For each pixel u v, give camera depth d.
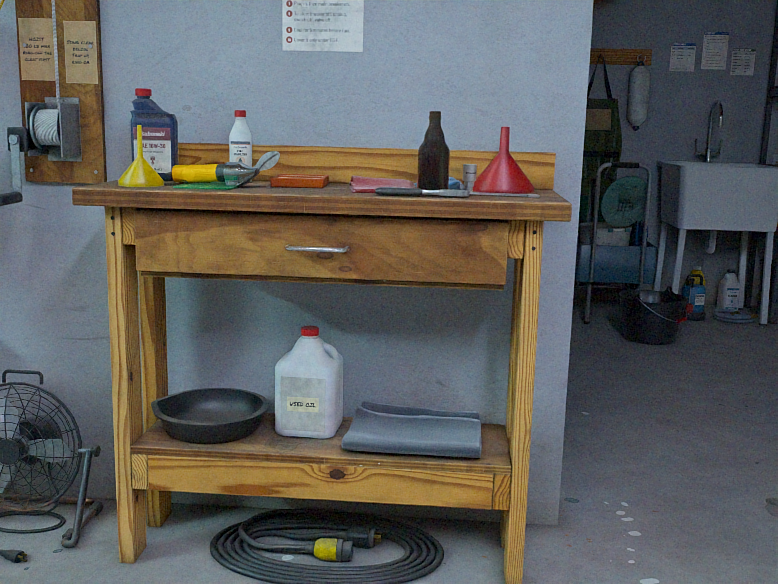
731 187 4.597
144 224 1.884
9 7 2.170
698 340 4.393
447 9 2.087
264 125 2.178
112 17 2.155
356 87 2.141
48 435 2.261
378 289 2.238
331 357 2.104
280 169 2.168
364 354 2.276
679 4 4.993
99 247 2.276
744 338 4.459
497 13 2.080
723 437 3.022
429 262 1.850
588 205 5.156
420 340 2.256
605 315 4.918
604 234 4.605
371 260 1.860
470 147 2.148
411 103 2.138
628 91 5.054
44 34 2.156
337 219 1.848
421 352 2.262
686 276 5.299
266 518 2.296
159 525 2.258
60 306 2.317
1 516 2.293
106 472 2.403
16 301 2.324
